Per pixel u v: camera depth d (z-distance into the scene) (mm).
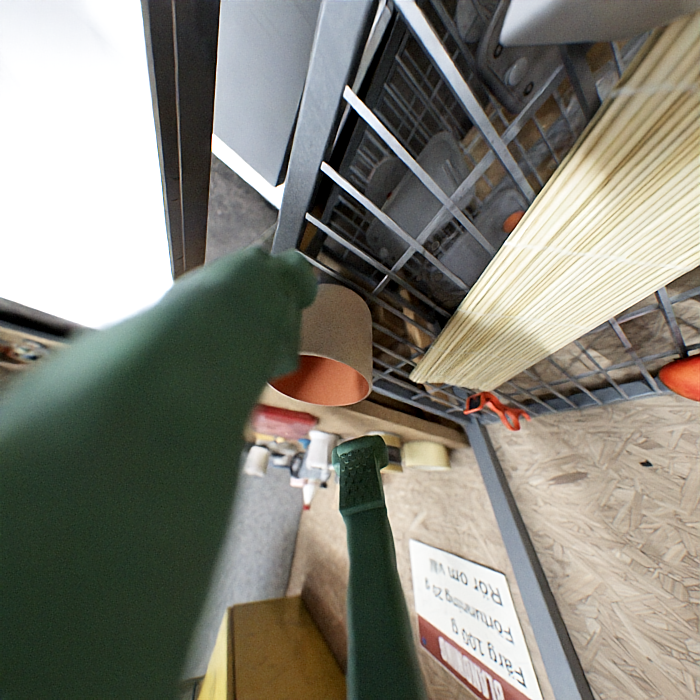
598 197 83
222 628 567
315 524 826
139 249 136
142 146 91
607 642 204
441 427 375
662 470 214
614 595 211
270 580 805
